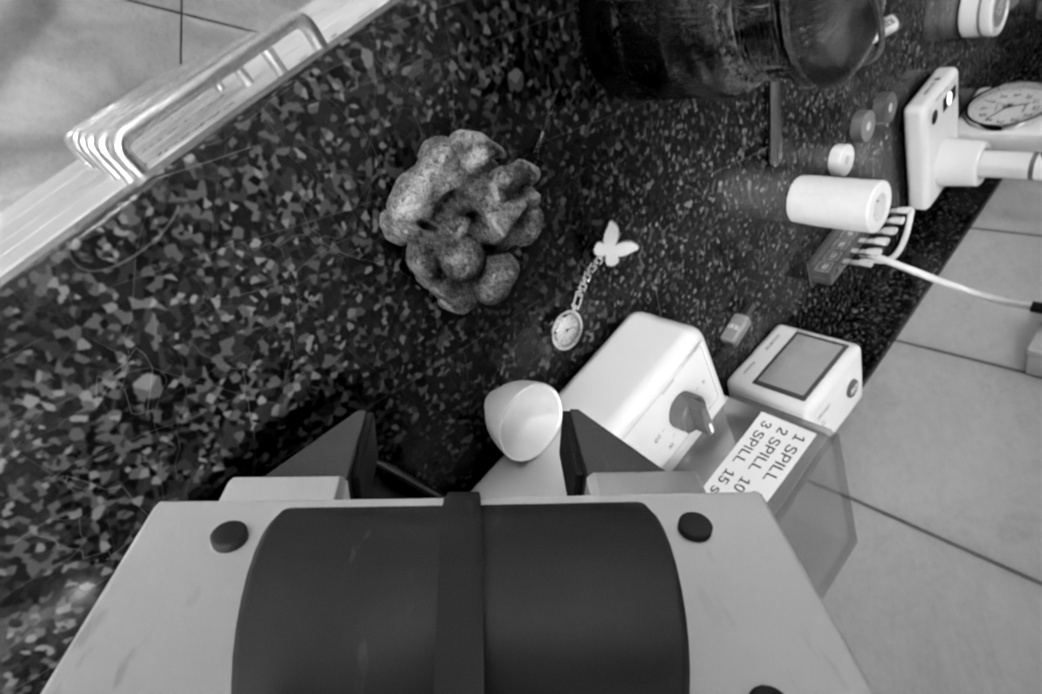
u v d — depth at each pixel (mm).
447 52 318
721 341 554
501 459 403
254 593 77
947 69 660
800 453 384
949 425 570
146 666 83
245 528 103
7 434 245
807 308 641
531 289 397
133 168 319
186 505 110
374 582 79
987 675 433
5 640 264
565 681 76
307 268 303
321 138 290
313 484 129
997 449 536
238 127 268
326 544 83
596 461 144
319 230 302
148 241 258
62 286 243
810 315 649
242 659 74
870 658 472
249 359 298
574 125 383
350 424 155
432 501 113
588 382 415
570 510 92
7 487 250
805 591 97
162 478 287
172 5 947
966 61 733
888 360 648
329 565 80
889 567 510
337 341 324
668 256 474
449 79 323
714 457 456
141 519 286
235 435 303
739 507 114
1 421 243
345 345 327
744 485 386
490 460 415
